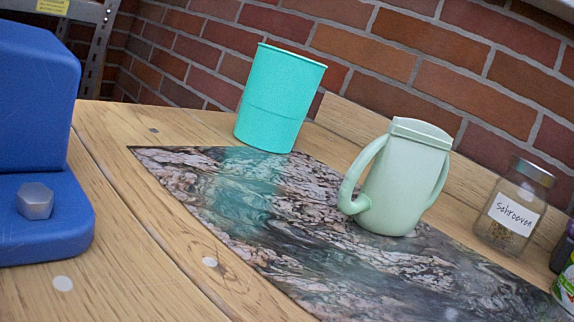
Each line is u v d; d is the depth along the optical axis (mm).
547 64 424
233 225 191
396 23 560
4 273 80
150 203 177
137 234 147
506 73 464
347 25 611
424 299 187
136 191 181
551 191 427
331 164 401
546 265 341
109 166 192
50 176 128
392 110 570
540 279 286
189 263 146
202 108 820
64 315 84
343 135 595
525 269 300
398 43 560
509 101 463
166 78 908
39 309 79
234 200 221
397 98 565
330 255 201
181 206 189
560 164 419
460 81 506
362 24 595
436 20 522
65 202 118
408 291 190
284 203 248
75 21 864
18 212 95
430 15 527
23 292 80
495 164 478
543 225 415
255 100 334
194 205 194
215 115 409
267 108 332
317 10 645
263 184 266
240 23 754
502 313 195
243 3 751
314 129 567
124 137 242
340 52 620
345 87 616
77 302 92
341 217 263
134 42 1026
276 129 340
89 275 107
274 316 135
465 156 505
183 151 263
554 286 258
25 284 83
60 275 98
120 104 308
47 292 87
